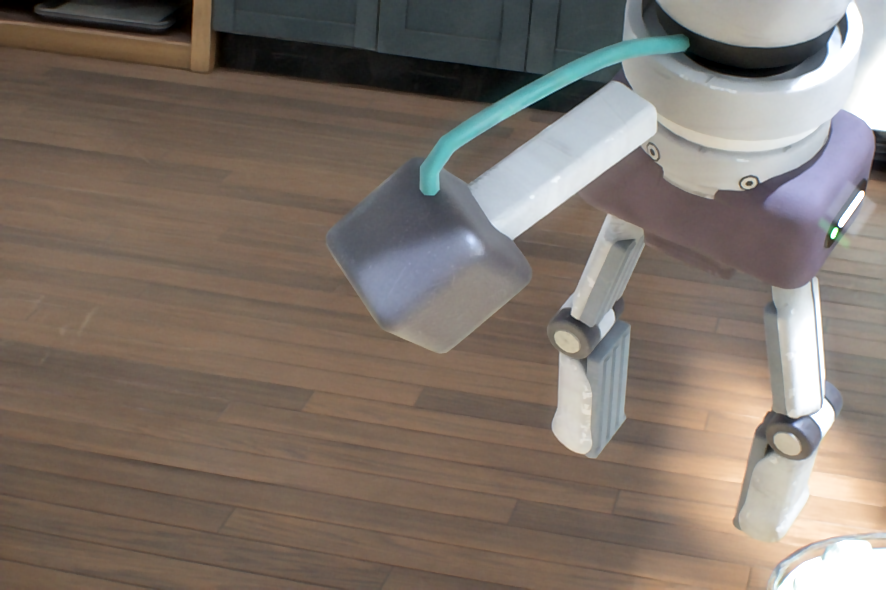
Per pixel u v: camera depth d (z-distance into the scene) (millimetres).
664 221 411
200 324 3296
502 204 358
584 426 486
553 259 3732
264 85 4709
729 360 3335
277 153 4213
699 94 375
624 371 484
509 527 2710
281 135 4338
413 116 4560
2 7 4985
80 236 3644
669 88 378
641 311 3516
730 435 3051
